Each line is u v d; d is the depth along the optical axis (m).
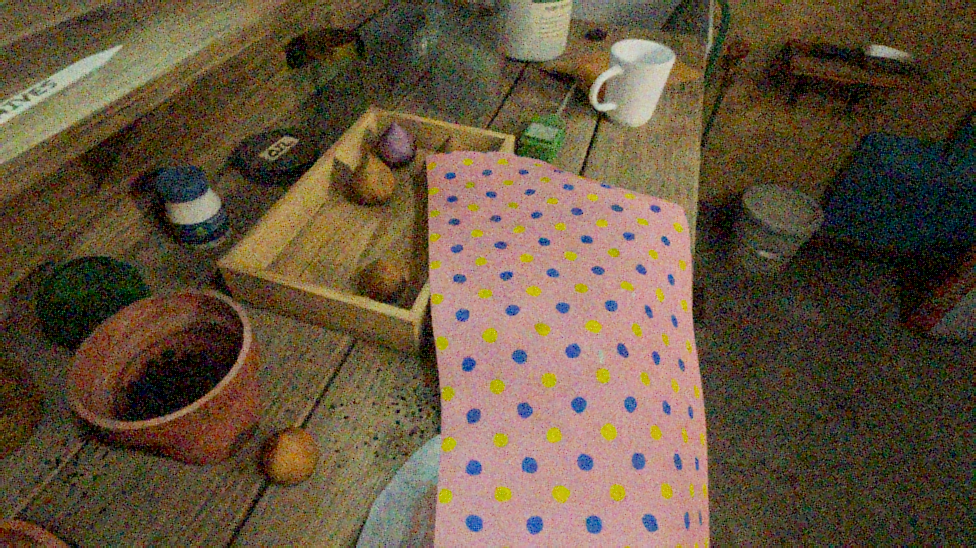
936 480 1.305
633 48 0.699
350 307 0.419
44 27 0.403
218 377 0.368
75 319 0.394
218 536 0.338
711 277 1.784
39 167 0.297
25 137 0.298
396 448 0.383
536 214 0.489
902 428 1.403
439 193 0.526
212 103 0.575
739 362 1.540
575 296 0.414
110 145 0.420
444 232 0.477
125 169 0.493
